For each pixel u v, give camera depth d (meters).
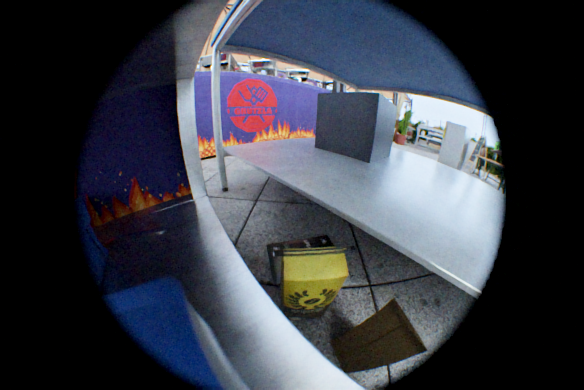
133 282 0.119
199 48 0.117
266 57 0.586
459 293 0.206
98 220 0.197
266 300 0.144
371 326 0.137
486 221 0.165
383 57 0.460
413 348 0.071
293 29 0.364
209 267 0.176
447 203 0.246
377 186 0.314
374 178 0.359
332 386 0.058
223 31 0.320
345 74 0.848
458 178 0.464
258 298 0.145
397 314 0.109
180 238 0.215
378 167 0.456
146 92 0.205
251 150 0.598
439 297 0.227
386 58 0.460
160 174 0.307
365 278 0.337
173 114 0.274
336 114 0.536
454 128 1.535
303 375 0.071
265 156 0.507
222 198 0.697
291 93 1.635
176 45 0.092
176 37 0.077
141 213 0.260
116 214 0.239
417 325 0.187
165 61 0.118
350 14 0.231
